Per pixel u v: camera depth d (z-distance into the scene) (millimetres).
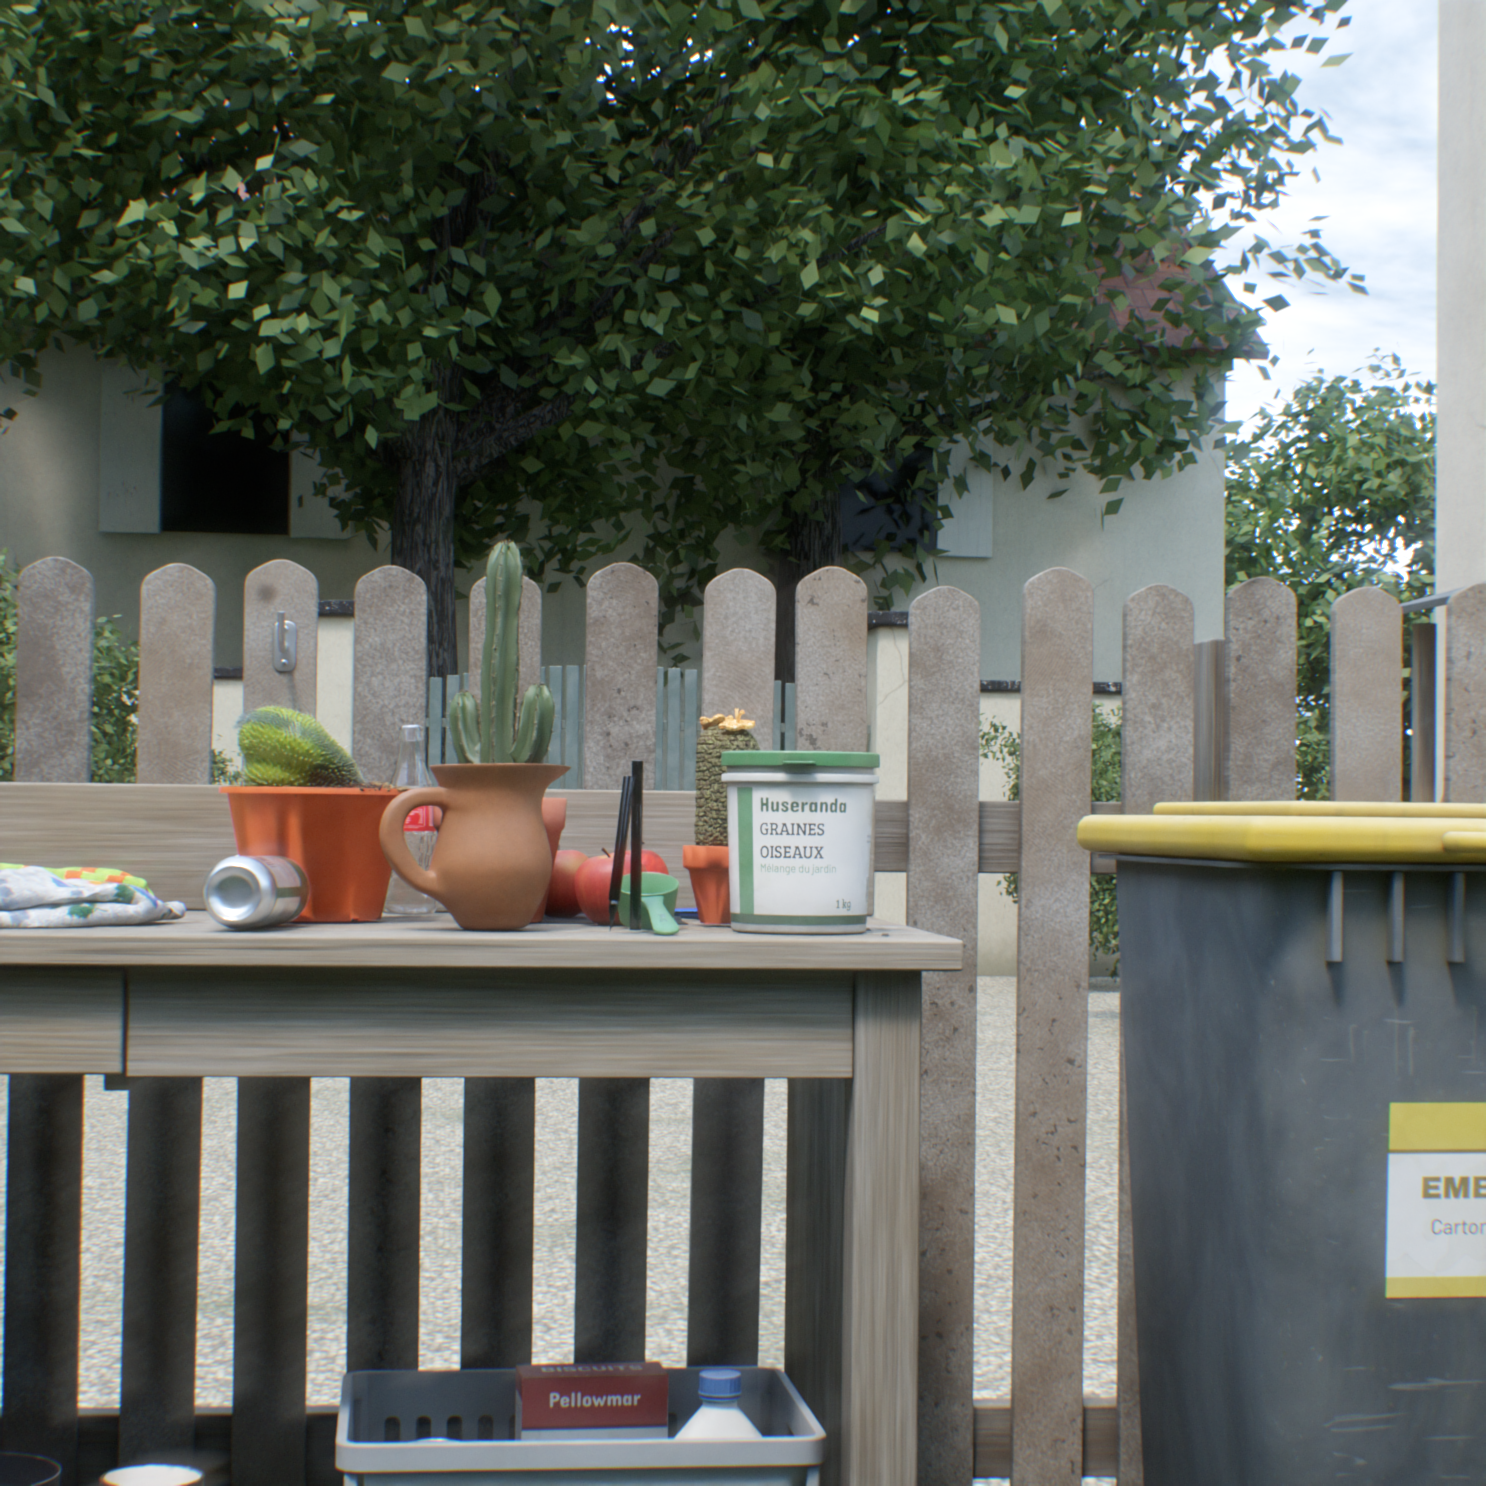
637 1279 2803
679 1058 2249
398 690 2793
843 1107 2654
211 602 2776
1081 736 2864
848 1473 2258
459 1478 2247
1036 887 2855
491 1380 2534
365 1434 2517
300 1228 2770
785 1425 2471
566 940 2214
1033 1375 2843
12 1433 2736
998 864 2873
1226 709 2890
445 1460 2240
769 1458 2271
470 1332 2785
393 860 2277
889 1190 2259
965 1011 2844
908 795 2851
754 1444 2270
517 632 2471
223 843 2661
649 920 2355
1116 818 2483
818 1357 2646
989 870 2872
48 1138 2747
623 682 2816
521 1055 2236
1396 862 2153
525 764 2276
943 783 2848
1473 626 2910
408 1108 2784
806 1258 2647
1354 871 2138
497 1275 2789
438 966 2203
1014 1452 2839
